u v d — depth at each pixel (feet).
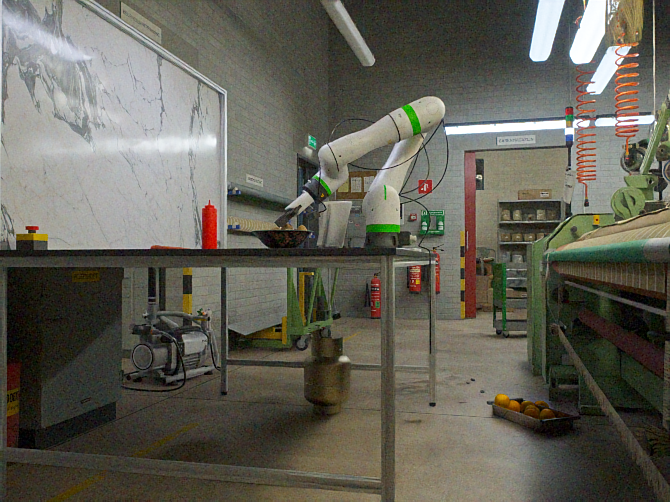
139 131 9.228
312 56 26.198
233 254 5.683
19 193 6.787
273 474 5.604
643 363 5.886
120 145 8.730
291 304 17.754
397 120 7.801
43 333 8.467
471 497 6.858
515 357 16.662
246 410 10.828
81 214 7.857
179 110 10.485
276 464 7.970
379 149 28.055
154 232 9.651
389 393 5.366
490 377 13.838
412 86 27.692
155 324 13.018
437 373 14.330
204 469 5.762
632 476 7.517
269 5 21.159
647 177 9.711
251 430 9.559
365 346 18.800
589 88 19.328
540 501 6.743
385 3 28.055
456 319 27.075
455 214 27.135
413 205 27.623
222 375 12.059
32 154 6.989
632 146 13.359
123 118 8.807
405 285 27.678
